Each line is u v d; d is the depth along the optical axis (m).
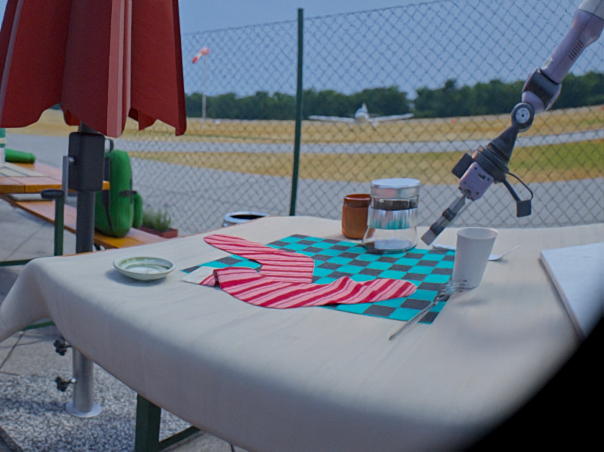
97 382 1.229
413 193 0.750
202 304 0.551
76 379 1.051
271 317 0.500
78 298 0.575
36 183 1.491
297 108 3.154
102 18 1.065
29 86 1.057
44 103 1.080
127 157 1.984
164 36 1.203
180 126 1.239
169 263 0.685
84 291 0.580
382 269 0.646
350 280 0.583
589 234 0.529
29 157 1.978
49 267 0.655
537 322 0.321
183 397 0.416
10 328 0.636
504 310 0.384
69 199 3.703
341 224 0.901
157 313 0.508
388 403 0.266
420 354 0.339
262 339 0.424
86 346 0.558
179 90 1.259
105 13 1.065
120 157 1.963
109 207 1.915
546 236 0.607
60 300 0.602
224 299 0.573
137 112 1.457
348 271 0.658
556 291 0.379
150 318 0.495
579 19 0.460
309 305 0.528
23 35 1.075
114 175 1.942
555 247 0.542
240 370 0.377
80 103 1.043
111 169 1.953
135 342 0.479
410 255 0.698
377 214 0.767
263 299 0.558
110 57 1.030
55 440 0.858
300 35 3.250
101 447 0.851
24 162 1.966
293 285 0.606
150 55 1.176
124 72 1.089
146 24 1.194
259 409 0.343
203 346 0.425
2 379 1.152
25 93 1.048
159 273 0.629
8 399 1.034
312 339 0.417
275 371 0.358
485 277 0.512
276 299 0.552
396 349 0.364
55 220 1.739
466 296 0.463
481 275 0.489
